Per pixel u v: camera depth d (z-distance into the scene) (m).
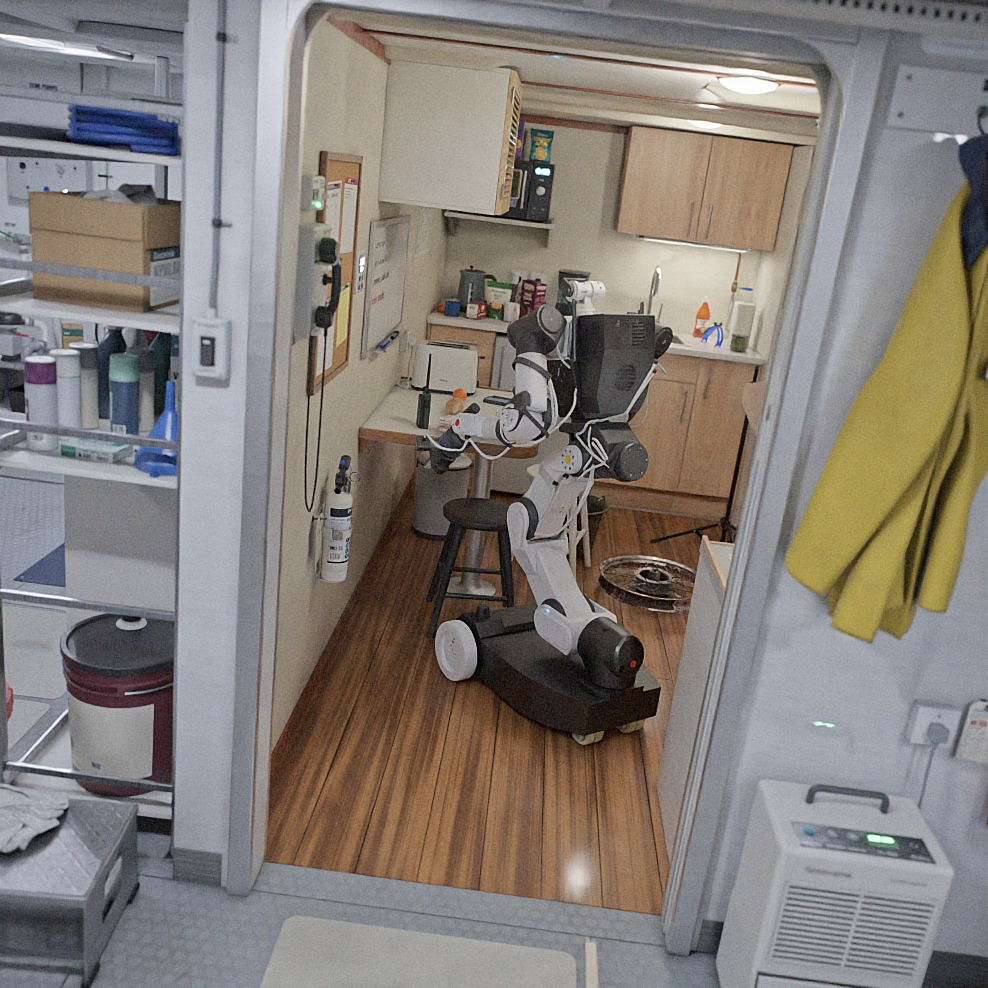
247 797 2.142
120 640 2.358
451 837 2.507
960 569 1.923
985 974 2.202
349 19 2.229
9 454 2.104
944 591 1.753
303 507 2.648
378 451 3.880
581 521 4.315
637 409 2.933
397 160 3.125
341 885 2.295
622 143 5.194
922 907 1.830
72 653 2.273
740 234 5.011
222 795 2.174
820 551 1.805
